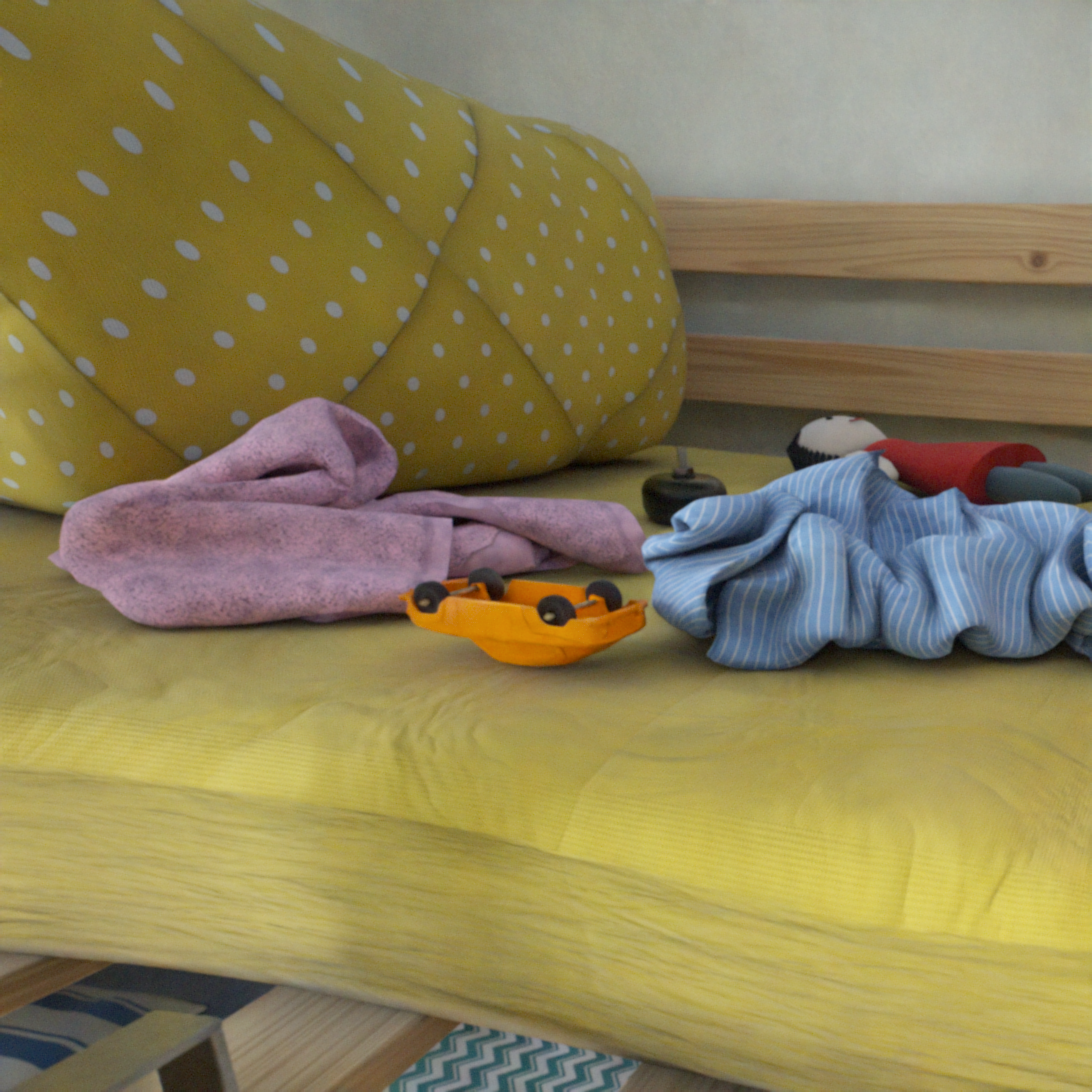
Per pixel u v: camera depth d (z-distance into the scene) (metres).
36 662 0.399
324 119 0.604
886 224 1.010
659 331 0.860
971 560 0.425
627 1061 1.443
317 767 0.347
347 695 0.379
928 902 0.296
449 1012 0.374
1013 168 1.011
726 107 1.065
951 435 1.122
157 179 0.538
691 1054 0.339
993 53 0.982
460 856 0.334
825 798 0.321
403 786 0.339
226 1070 0.323
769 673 0.415
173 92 0.545
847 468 0.474
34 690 0.382
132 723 0.367
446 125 0.679
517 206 0.712
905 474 0.790
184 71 0.554
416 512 0.518
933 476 0.761
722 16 1.037
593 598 0.400
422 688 0.385
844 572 0.413
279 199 0.580
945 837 0.305
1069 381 1.015
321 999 0.397
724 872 0.311
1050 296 1.043
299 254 0.586
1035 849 0.300
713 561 0.416
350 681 0.390
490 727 0.357
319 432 0.499
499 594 0.421
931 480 0.764
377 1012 0.390
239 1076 0.361
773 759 0.342
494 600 0.422
